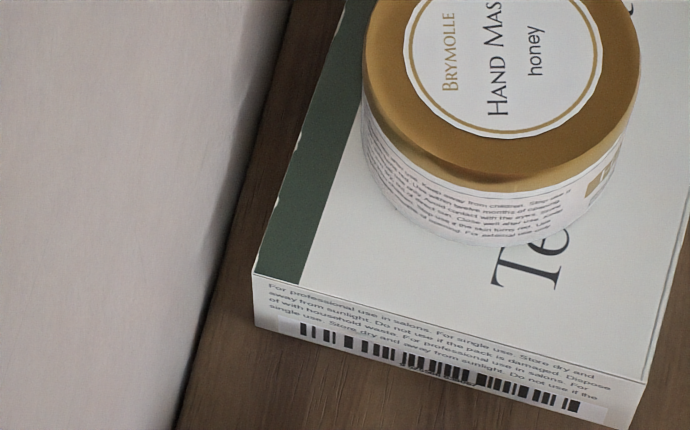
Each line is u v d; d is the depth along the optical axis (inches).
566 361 21.52
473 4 21.18
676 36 23.17
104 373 18.22
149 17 16.90
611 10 21.17
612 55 20.95
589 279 21.86
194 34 19.17
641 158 22.49
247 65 22.96
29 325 14.88
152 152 18.30
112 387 18.76
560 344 21.53
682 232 22.11
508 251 21.99
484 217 21.22
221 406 22.78
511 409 22.80
